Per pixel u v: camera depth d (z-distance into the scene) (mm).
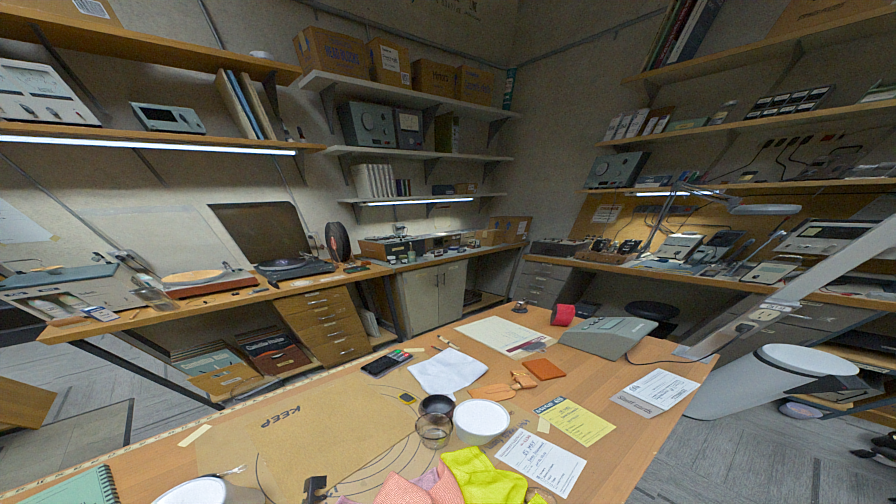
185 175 1105
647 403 449
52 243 1024
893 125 929
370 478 386
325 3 1005
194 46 803
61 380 1882
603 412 484
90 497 368
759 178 1205
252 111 1025
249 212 1323
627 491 357
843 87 950
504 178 2025
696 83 1157
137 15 809
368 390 557
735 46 1040
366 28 1106
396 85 1173
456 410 387
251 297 1151
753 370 1057
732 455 1183
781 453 1183
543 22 1355
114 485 387
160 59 846
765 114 1031
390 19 1137
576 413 482
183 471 406
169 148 939
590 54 1315
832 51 924
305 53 997
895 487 1036
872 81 911
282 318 1494
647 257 1543
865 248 372
